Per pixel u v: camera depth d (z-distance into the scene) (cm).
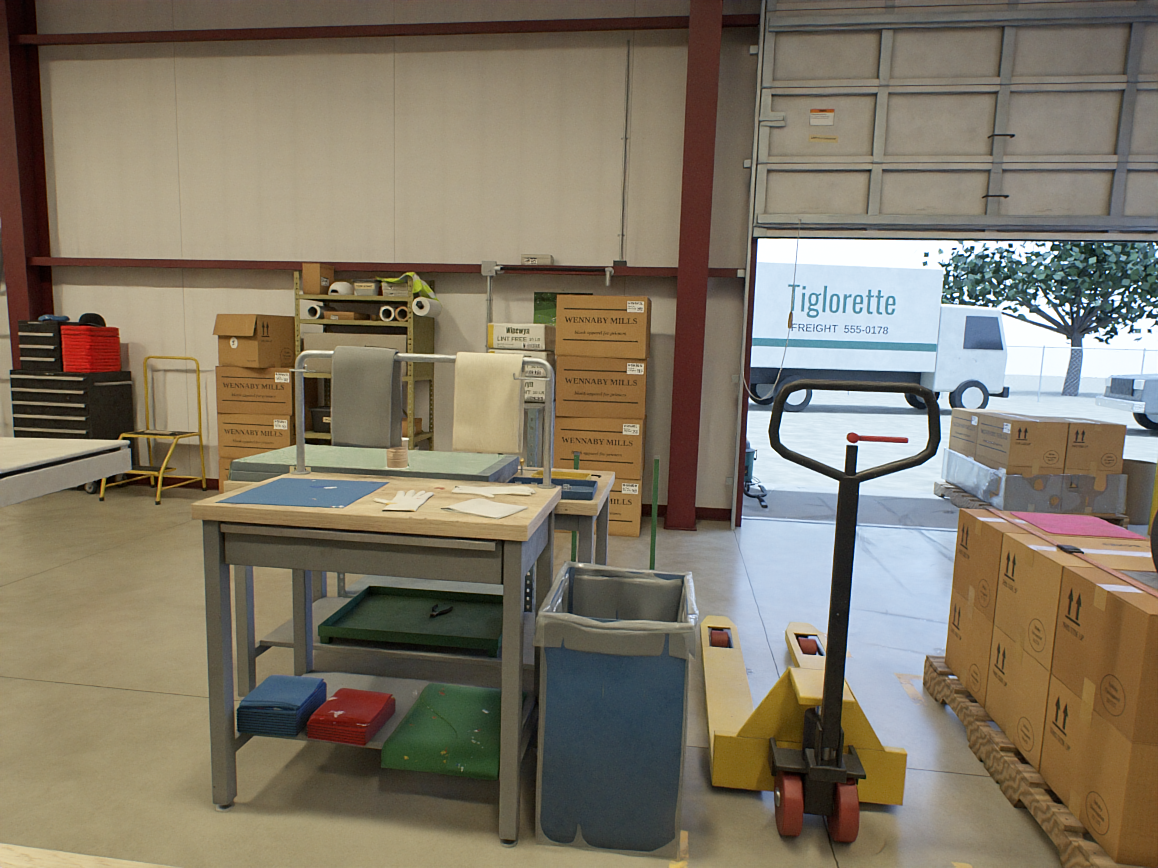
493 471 236.9
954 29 466.6
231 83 557.7
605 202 530.6
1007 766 208.8
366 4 536.7
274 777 207.8
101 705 245.1
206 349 587.1
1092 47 457.4
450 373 562.0
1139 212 465.0
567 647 176.5
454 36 530.9
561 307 475.8
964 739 240.4
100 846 177.7
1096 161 461.4
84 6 566.1
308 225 563.1
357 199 555.3
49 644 291.7
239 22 551.1
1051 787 193.4
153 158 573.5
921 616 354.2
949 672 264.6
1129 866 164.3
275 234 567.5
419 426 552.6
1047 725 196.9
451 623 267.3
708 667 272.4
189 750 220.1
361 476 223.0
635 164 524.6
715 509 546.7
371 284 516.4
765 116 484.4
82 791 198.8
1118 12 445.5
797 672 195.5
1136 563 197.3
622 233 530.0
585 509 223.2
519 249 543.2
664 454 547.1
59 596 345.1
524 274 545.0
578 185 531.8
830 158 482.4
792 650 293.1
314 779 207.5
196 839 181.2
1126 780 162.6
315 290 522.9
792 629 313.0
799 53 480.7
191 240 577.5
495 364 210.1
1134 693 161.2
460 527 171.3
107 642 295.3
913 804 204.5
